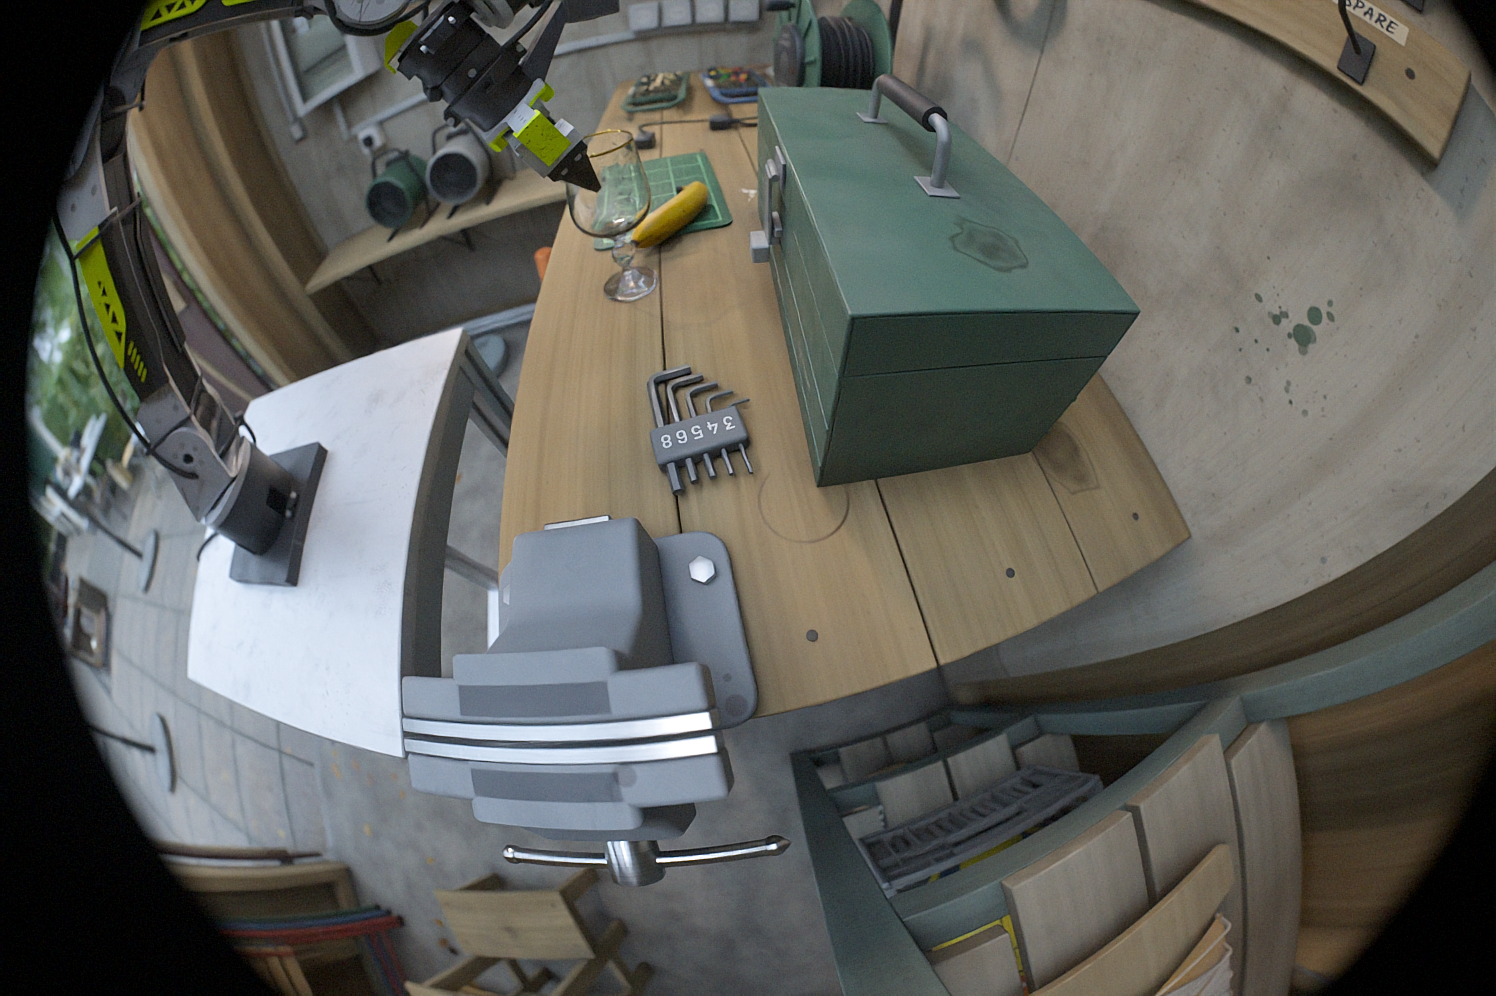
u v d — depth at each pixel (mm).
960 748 506
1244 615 235
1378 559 130
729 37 1030
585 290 437
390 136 848
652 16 879
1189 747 186
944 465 330
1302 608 209
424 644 219
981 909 141
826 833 322
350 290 1205
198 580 139
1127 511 317
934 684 971
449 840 561
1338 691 105
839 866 239
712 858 143
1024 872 150
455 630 931
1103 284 218
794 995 437
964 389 245
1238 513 252
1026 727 512
